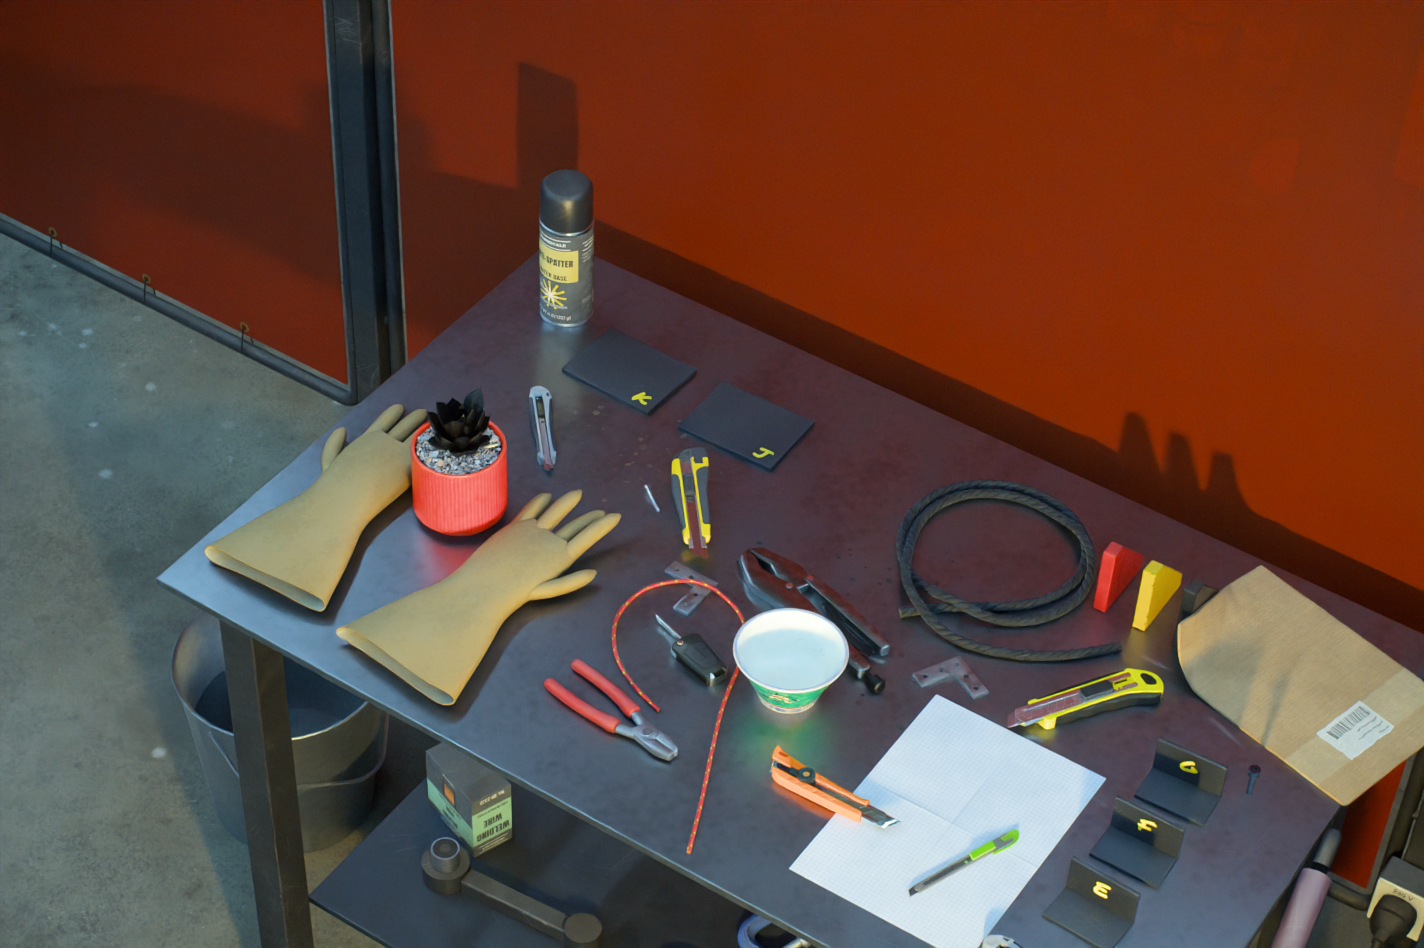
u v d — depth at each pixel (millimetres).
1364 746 3045
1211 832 2955
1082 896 2882
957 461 3359
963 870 2907
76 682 4217
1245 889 2901
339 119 3867
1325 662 3135
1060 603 3193
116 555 4415
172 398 4686
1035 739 3043
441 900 3605
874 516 3286
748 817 2950
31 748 4119
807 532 3263
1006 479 3339
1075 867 2864
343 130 3854
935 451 3370
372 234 3954
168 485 4534
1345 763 3026
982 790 2987
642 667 3100
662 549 3234
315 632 3120
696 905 3614
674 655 3107
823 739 3033
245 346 4318
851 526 3272
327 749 3831
